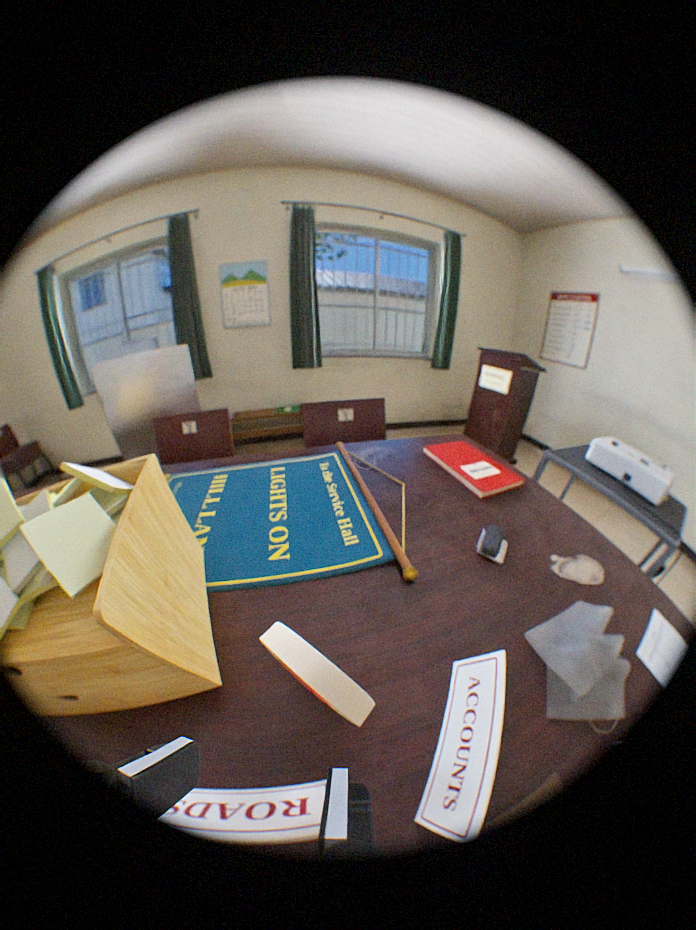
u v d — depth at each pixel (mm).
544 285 1793
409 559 366
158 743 115
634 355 1088
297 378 2316
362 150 952
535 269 1809
